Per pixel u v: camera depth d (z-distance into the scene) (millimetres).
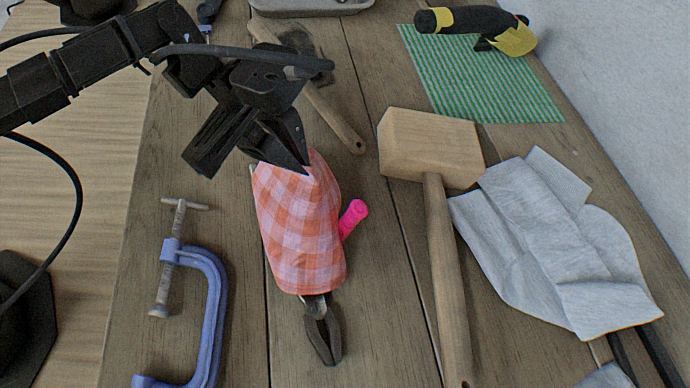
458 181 458
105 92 796
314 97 551
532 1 656
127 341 365
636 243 413
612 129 498
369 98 581
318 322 376
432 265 385
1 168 671
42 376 459
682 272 385
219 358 347
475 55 641
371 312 381
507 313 373
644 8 459
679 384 302
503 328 363
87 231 595
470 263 411
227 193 477
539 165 491
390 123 484
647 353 333
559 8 597
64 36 917
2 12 1947
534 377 331
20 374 454
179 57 325
